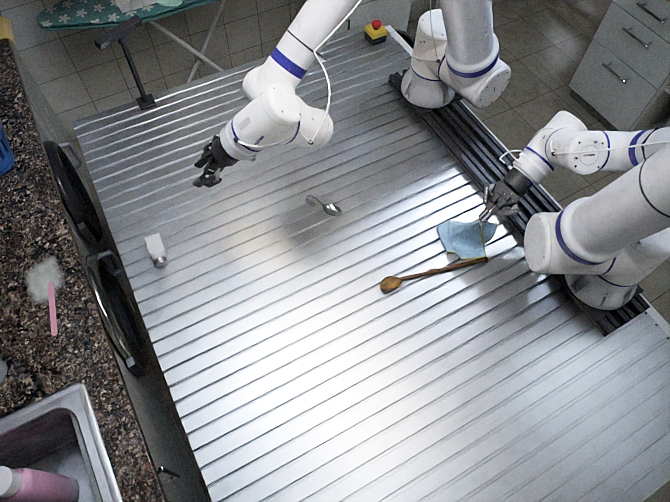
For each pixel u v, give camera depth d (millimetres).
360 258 1512
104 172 1661
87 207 2175
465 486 1189
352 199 1626
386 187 1655
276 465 1204
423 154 1751
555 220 1189
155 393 1878
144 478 1073
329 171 1685
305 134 1193
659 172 818
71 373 1188
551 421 1273
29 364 1196
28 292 1295
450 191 1662
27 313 1265
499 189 1396
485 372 1349
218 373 1318
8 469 1004
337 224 1574
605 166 1225
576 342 1387
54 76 2425
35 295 1291
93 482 1092
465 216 1602
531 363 1365
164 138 1745
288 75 1231
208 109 1826
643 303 1410
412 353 1373
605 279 1312
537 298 1456
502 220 1598
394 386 1312
